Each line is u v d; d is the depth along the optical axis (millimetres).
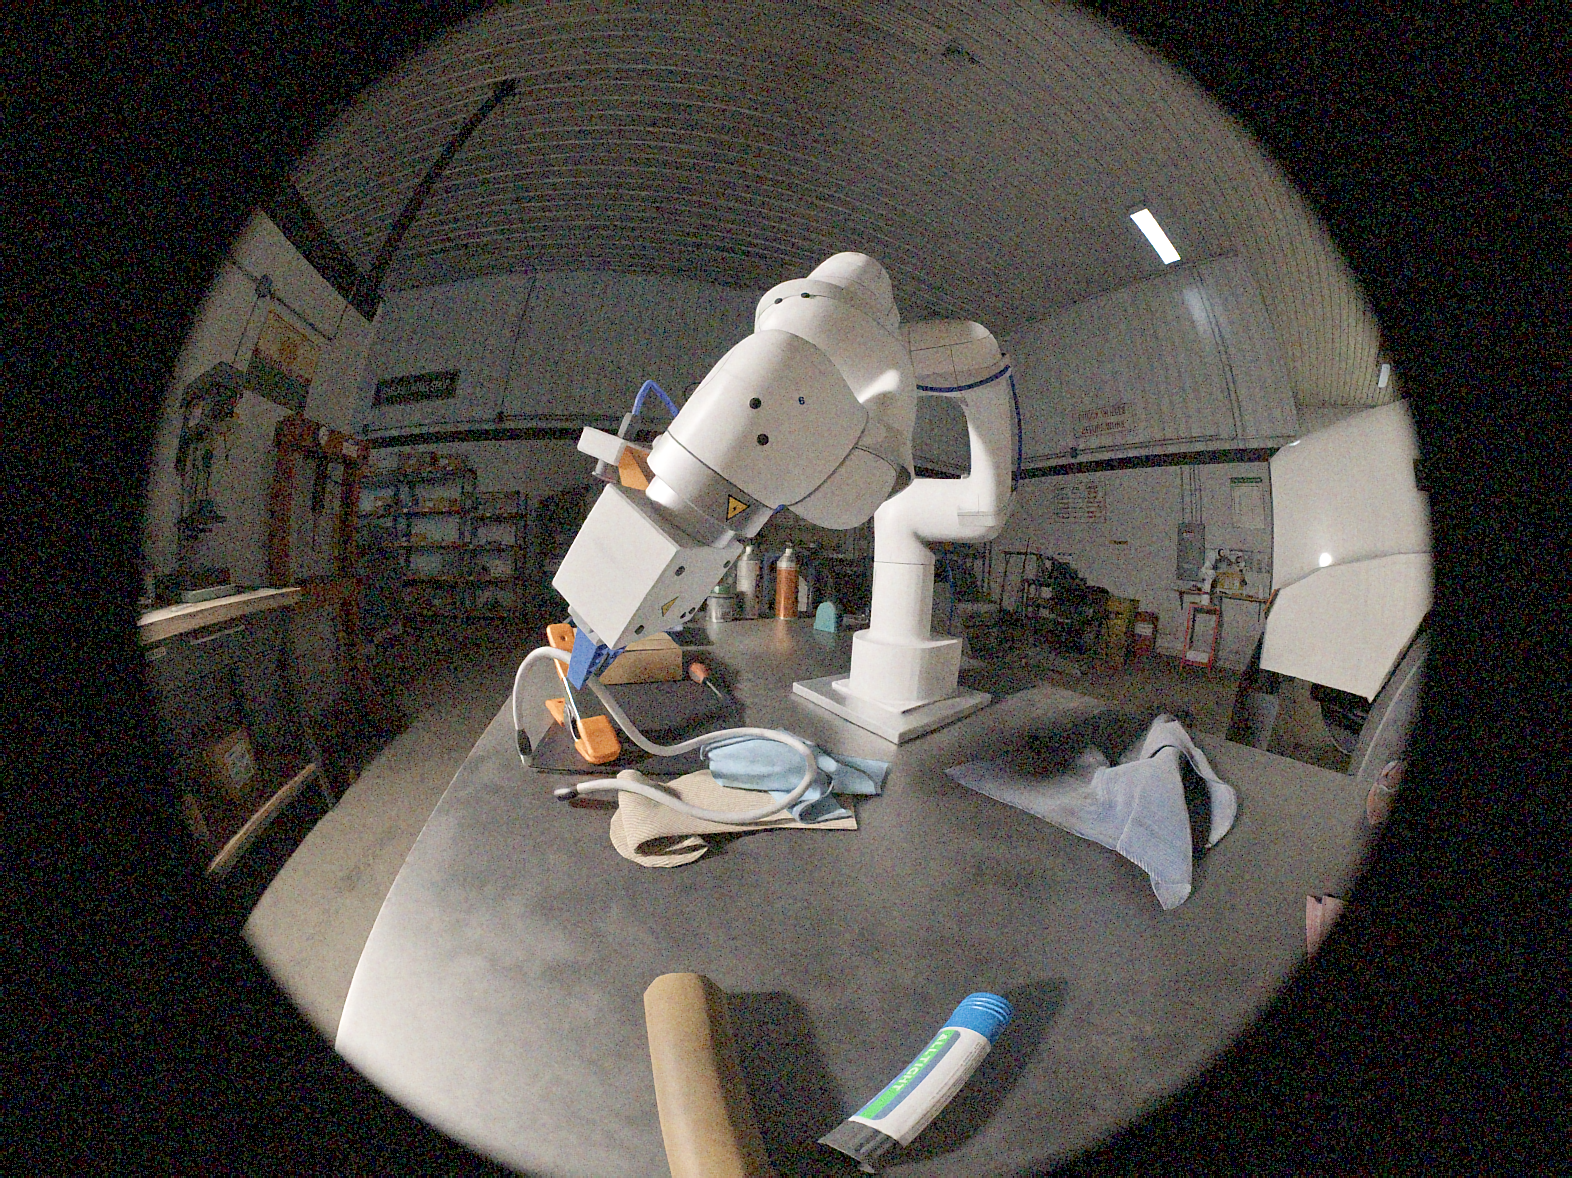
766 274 5221
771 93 1892
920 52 1116
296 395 818
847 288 243
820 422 192
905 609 492
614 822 241
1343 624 302
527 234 3564
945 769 344
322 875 398
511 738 336
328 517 1350
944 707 472
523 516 4962
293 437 700
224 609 302
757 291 5872
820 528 6597
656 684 558
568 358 4974
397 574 3002
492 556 4882
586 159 2500
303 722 672
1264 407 2057
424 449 4276
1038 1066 50
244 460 528
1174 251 2220
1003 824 247
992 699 529
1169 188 1394
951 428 7472
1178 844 131
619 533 193
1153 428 3847
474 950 99
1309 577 447
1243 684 735
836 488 208
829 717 480
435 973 71
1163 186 1429
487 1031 55
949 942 145
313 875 365
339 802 756
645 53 1144
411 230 2379
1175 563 3722
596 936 140
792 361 180
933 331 323
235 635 359
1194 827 162
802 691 549
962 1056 61
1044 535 5991
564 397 5039
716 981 125
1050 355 5399
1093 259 3401
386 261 1169
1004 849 217
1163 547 3903
